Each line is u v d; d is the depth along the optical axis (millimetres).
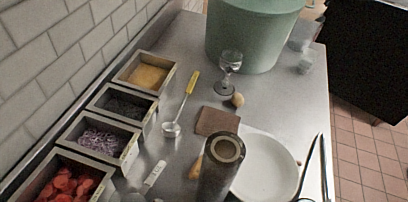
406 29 1505
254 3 746
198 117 766
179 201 606
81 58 665
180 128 718
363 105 1936
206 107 795
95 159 599
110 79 768
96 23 682
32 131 573
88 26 654
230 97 859
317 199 639
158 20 996
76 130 620
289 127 792
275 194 610
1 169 523
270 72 970
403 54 1583
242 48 846
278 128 786
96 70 749
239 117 776
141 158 674
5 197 506
